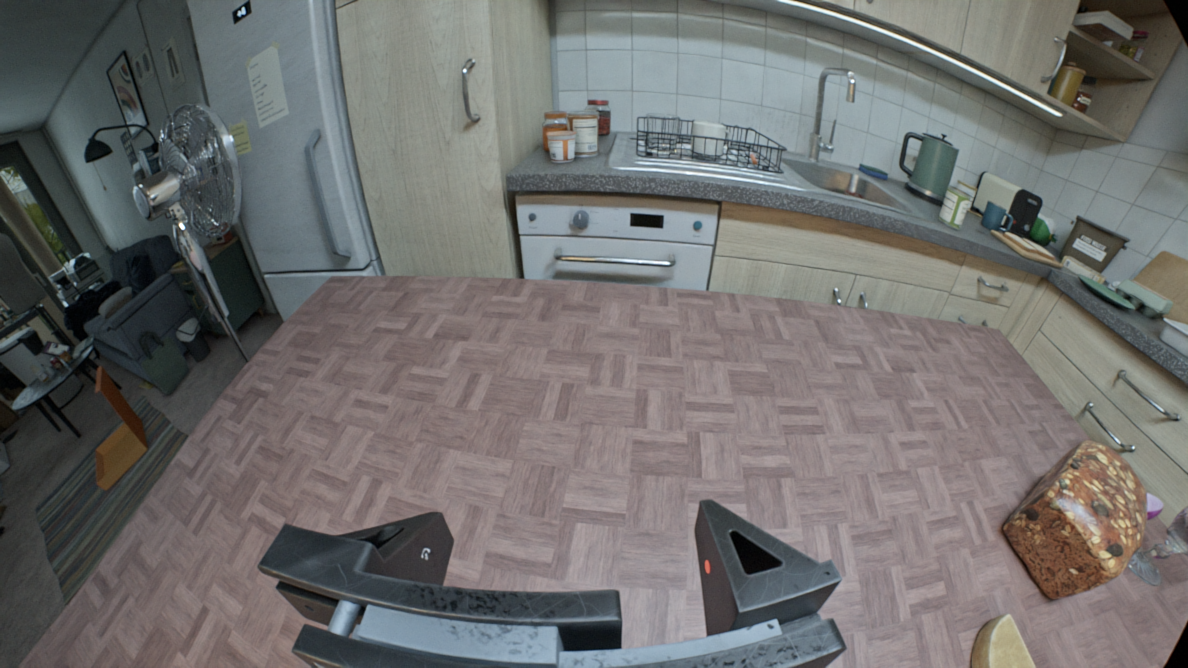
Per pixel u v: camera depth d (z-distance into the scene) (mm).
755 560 91
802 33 819
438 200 835
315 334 638
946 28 456
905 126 896
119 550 220
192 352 1587
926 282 728
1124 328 303
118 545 225
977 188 866
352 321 667
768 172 803
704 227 783
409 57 613
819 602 73
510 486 405
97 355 1536
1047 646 120
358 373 551
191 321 1617
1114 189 425
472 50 603
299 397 505
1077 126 465
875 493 345
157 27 782
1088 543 126
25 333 888
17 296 897
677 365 552
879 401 461
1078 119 417
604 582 314
